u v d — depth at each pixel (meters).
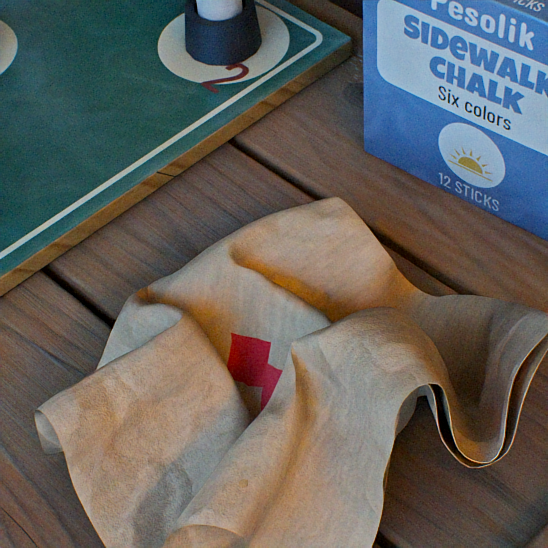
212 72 0.630
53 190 0.582
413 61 0.542
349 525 0.459
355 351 0.438
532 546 0.446
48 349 0.536
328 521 0.462
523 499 0.475
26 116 0.617
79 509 0.484
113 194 0.578
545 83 0.501
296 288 0.520
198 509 0.426
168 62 0.637
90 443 0.455
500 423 0.439
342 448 0.456
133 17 0.663
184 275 0.517
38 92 0.628
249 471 0.433
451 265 0.553
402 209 0.577
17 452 0.503
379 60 0.556
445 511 0.474
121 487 0.466
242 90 0.620
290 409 0.448
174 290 0.518
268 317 0.499
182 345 0.470
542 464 0.484
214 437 0.478
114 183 0.582
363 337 0.439
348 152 0.604
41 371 0.529
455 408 0.460
